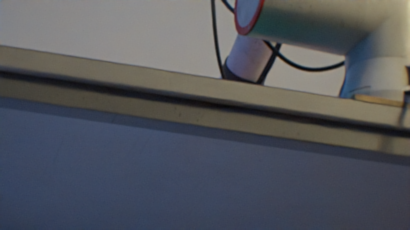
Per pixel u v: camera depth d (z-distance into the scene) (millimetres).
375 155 1422
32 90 1330
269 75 2898
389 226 1780
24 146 1548
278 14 1486
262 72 2073
